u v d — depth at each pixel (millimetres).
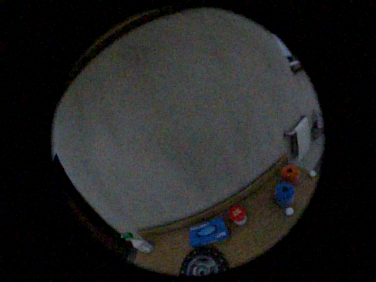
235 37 369
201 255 287
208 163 484
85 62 312
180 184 494
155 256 341
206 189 512
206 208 541
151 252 375
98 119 403
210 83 418
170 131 445
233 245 279
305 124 418
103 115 403
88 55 289
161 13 294
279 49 385
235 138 473
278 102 457
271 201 371
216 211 505
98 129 412
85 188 464
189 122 444
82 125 396
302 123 419
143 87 400
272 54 395
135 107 413
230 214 400
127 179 471
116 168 456
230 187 524
